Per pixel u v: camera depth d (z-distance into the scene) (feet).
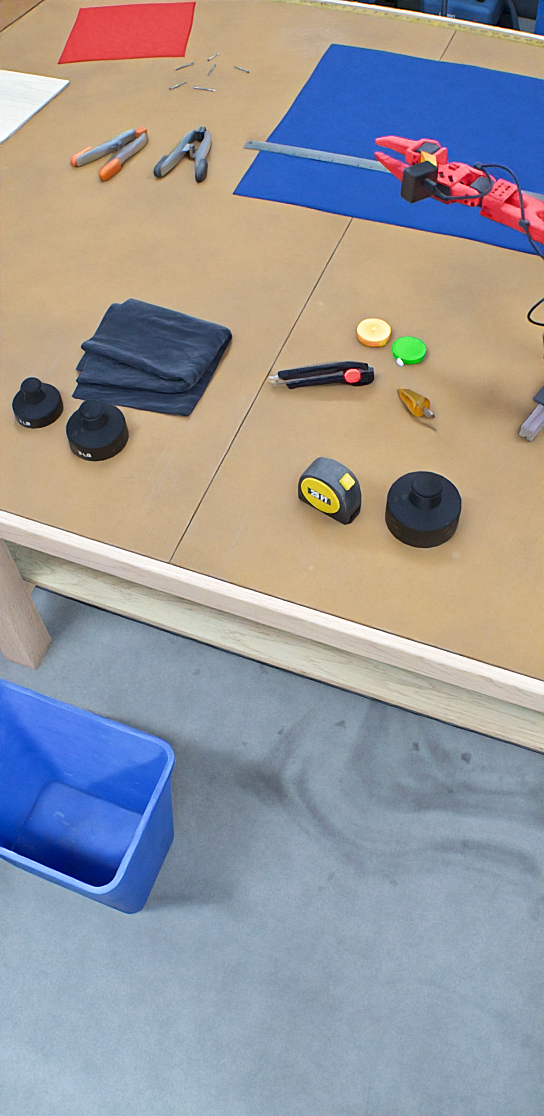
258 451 4.218
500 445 4.202
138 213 5.193
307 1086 5.058
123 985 5.396
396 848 5.812
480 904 5.598
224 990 5.371
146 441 4.270
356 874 5.731
